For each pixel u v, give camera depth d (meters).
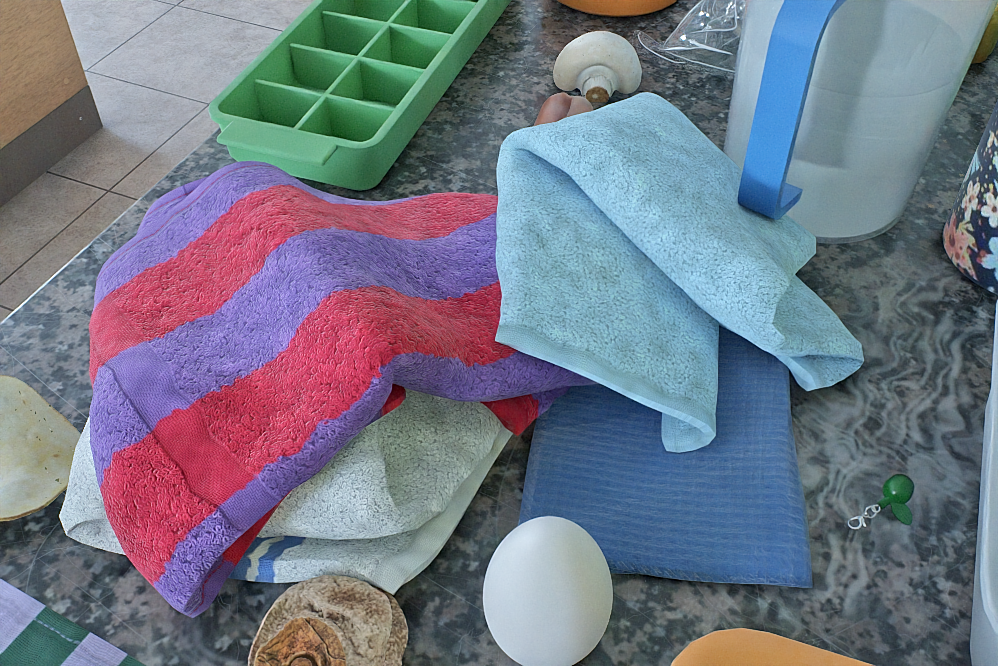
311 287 0.365
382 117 0.527
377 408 0.346
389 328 0.348
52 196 1.894
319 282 0.365
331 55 0.563
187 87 2.165
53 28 1.864
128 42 2.298
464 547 0.369
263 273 0.380
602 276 0.403
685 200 0.412
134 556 0.337
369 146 0.491
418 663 0.337
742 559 0.361
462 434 0.388
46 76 1.883
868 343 0.445
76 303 0.459
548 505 0.379
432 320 0.370
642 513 0.376
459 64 0.590
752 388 0.413
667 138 0.445
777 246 0.440
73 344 0.441
